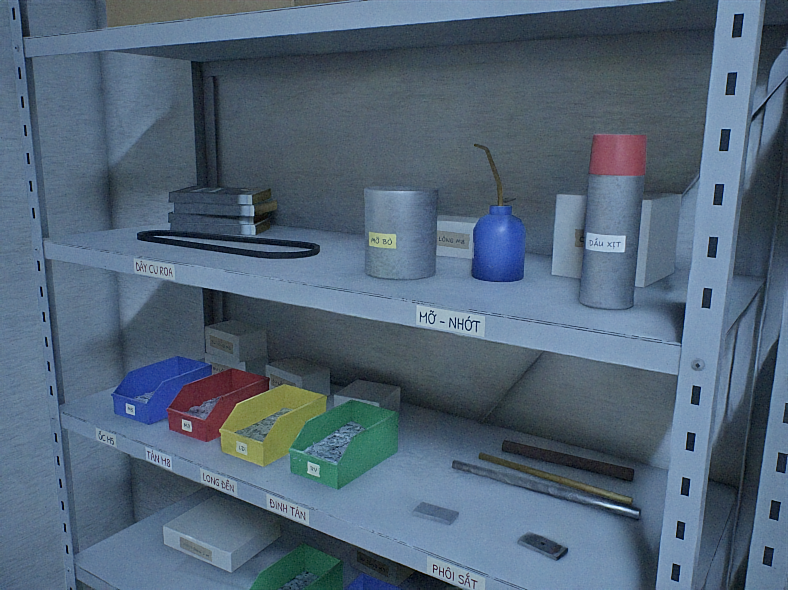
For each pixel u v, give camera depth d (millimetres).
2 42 1623
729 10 629
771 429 671
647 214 947
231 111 1604
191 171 1712
